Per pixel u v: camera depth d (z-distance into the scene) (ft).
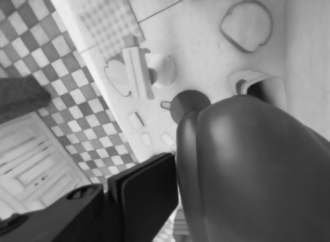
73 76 4.315
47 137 5.447
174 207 0.230
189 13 1.047
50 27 3.770
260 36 0.982
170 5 1.050
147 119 1.540
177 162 0.232
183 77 1.265
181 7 1.040
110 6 1.105
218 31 1.063
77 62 4.081
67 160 5.955
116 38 1.207
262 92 1.041
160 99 1.404
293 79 1.033
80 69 4.164
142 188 0.168
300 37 0.870
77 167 6.294
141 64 0.573
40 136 5.236
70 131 5.426
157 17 1.097
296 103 1.067
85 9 1.129
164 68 0.918
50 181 5.198
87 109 4.787
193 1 1.011
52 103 4.958
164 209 0.204
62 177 5.626
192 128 0.224
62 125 5.360
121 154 5.476
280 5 0.935
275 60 1.078
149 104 1.453
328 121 0.818
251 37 0.995
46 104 4.901
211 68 1.189
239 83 0.886
